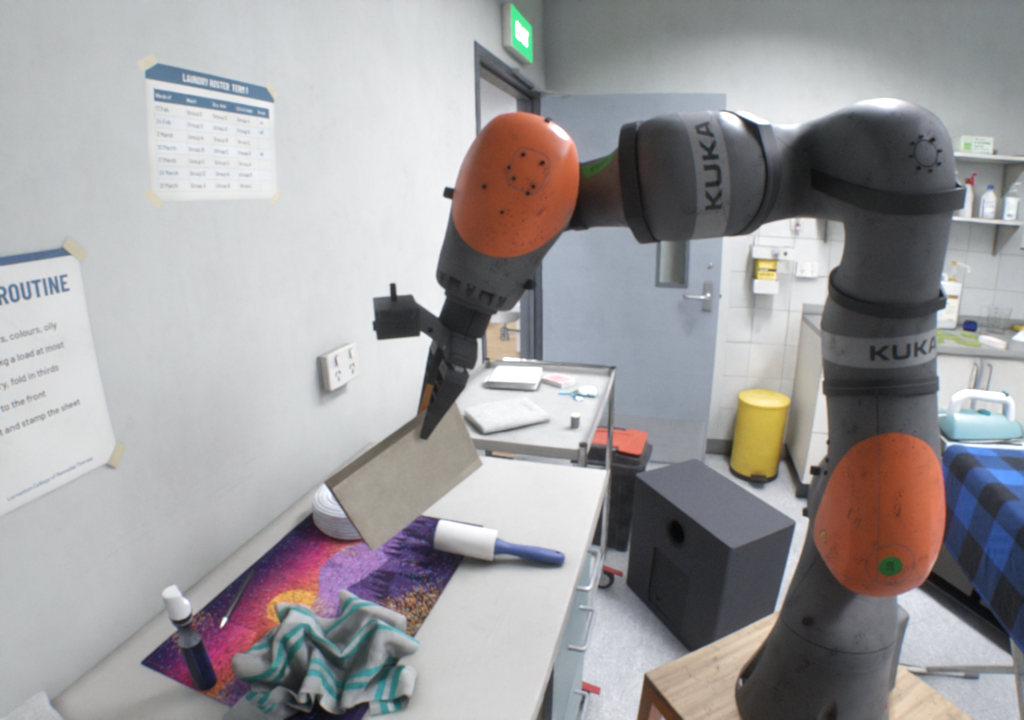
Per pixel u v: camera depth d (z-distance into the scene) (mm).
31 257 543
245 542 947
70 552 606
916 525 490
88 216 614
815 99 2533
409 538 974
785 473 2942
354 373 1244
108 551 664
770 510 1693
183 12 704
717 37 2591
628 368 3035
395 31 1330
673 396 3003
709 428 3201
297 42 973
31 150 527
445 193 567
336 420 1237
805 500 2647
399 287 1493
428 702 621
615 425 3148
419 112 1515
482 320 592
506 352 5540
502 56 2186
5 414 524
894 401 514
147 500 735
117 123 635
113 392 675
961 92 2280
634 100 2632
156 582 746
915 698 685
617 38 2743
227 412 901
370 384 1378
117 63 617
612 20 2721
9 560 527
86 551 630
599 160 617
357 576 864
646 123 529
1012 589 932
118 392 683
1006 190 2302
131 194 675
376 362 1401
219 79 800
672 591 1824
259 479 988
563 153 515
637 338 2974
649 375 3011
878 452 517
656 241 578
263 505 1000
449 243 562
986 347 2138
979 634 1612
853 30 2366
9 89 492
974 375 2184
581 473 1207
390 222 1416
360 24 1172
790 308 2877
